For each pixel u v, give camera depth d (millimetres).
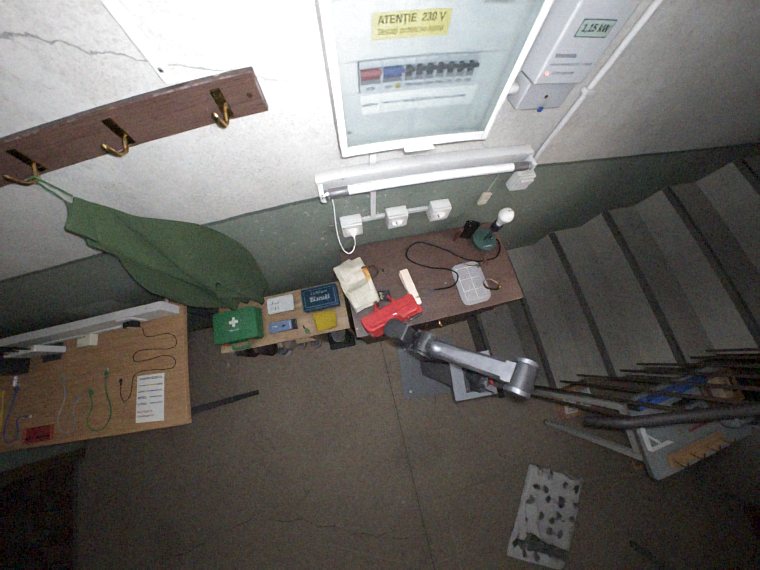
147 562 1253
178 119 344
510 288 941
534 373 471
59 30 217
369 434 1528
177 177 467
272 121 413
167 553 1275
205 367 1650
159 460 1450
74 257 600
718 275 911
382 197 731
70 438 842
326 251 1000
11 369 863
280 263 1003
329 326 1216
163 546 1287
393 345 1705
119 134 333
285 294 1279
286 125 428
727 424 682
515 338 1532
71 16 210
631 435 912
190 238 639
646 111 540
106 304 941
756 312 836
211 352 1684
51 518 1306
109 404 885
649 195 1113
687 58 405
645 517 1315
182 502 1374
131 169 415
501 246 997
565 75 368
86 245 571
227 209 609
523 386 463
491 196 845
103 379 921
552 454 1463
